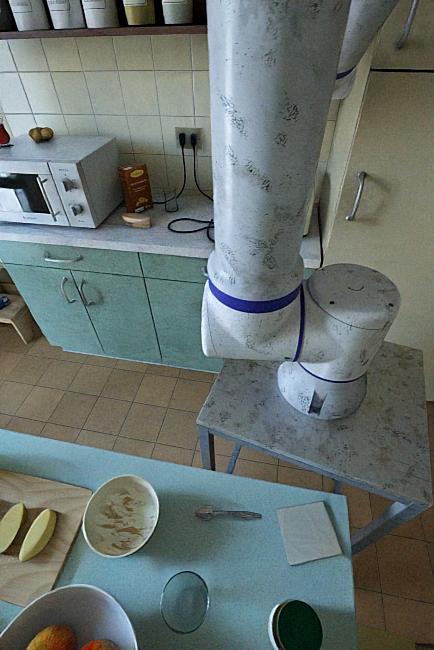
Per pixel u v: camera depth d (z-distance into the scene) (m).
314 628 0.437
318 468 0.621
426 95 0.738
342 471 0.596
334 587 0.546
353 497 1.359
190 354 1.664
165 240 1.205
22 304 1.929
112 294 1.459
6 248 1.383
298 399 0.670
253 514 0.626
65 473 0.693
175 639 0.503
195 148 1.360
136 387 1.783
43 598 0.486
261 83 0.279
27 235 1.264
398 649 0.708
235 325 0.522
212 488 0.666
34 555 0.566
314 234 1.219
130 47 1.160
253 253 0.419
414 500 0.564
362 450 0.624
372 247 1.030
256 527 0.614
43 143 1.263
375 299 0.514
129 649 0.478
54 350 1.991
